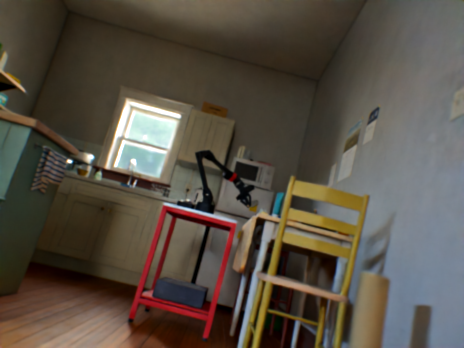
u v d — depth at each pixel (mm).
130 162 4328
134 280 3868
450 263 1245
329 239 2067
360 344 1200
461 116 1407
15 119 1988
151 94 4726
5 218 2009
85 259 3815
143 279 2292
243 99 4815
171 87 4795
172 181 4570
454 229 1268
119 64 4813
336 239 2069
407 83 1975
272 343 2723
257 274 1884
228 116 4764
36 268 3490
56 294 2548
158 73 4819
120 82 4771
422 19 2031
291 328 2942
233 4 3906
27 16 4166
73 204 3914
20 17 4065
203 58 4888
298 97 4858
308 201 3573
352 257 1625
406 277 1482
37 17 4329
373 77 2579
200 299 2341
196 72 4848
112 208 3917
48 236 3838
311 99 4861
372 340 1194
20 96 4353
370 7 3224
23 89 3966
